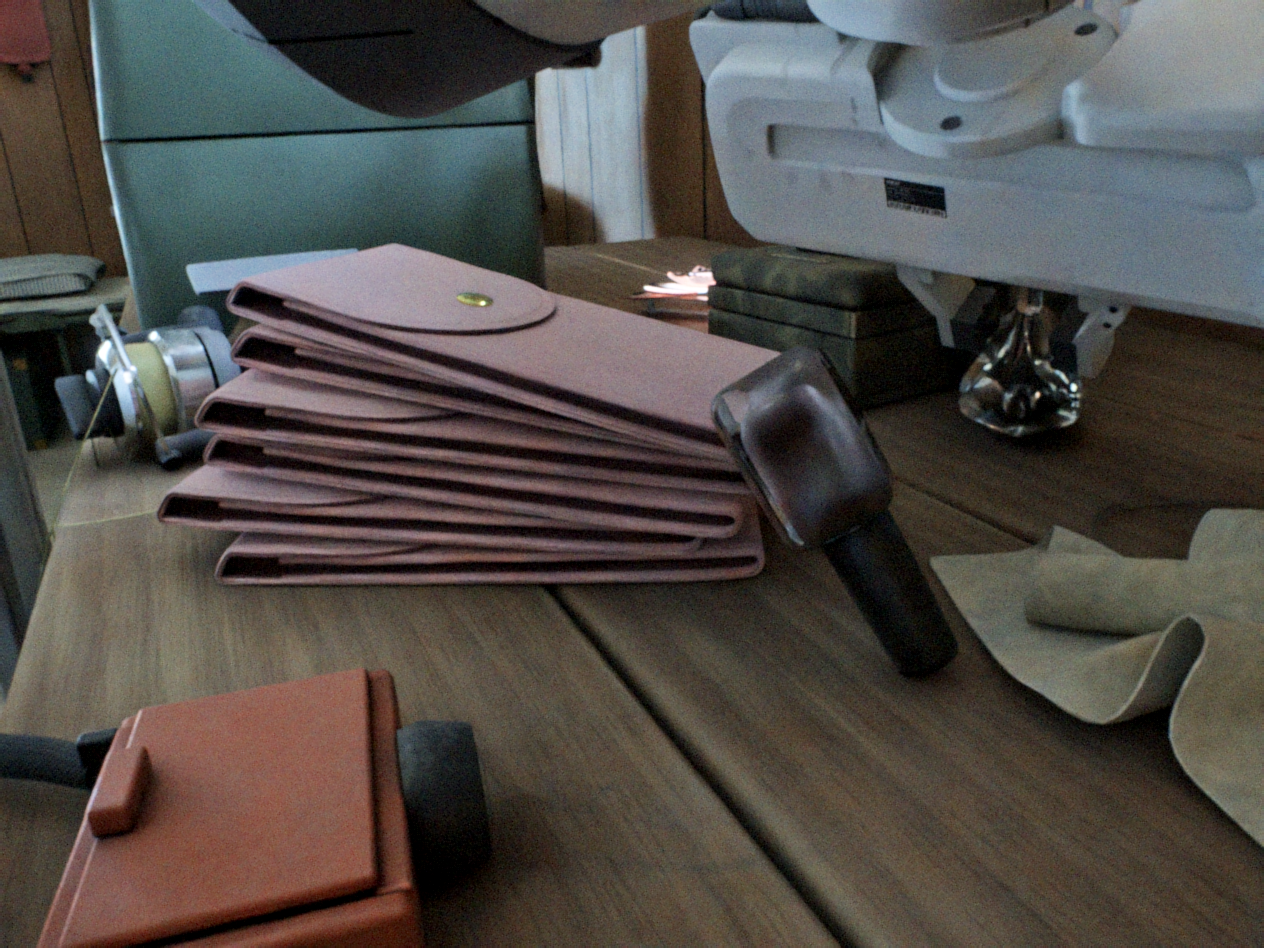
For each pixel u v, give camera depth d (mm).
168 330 397
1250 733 185
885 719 202
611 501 254
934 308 352
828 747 194
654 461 257
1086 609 215
